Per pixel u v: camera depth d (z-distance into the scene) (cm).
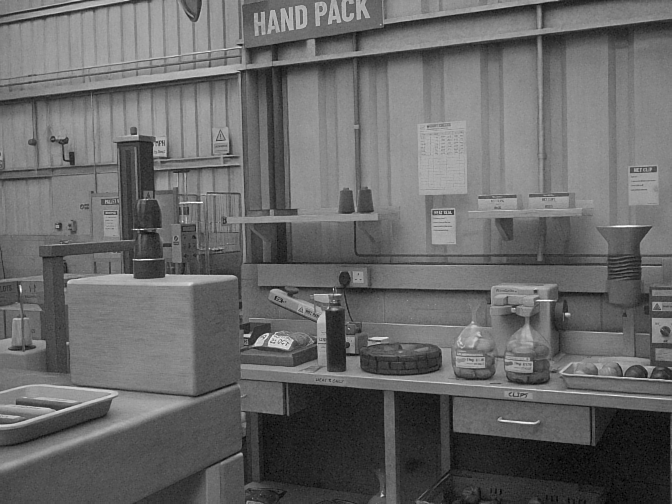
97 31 1196.8
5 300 712.3
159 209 136.3
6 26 1273.2
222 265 1103.6
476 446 338.8
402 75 351.3
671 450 242.4
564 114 323.6
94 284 134.9
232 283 136.3
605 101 315.2
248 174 384.3
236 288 137.4
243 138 384.5
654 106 307.5
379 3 347.8
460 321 339.1
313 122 371.4
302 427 375.1
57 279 285.6
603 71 314.9
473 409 266.7
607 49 313.9
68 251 289.6
